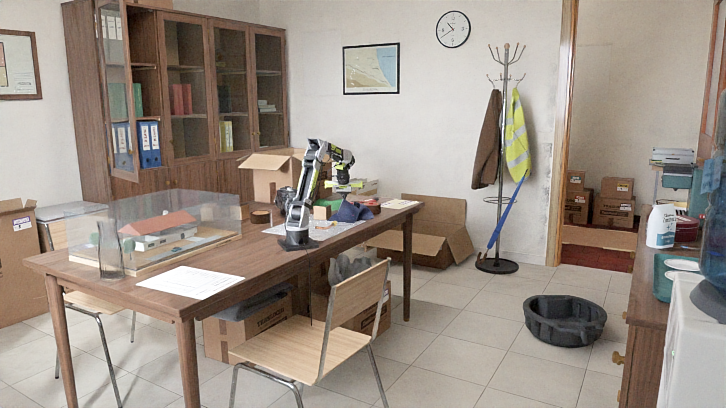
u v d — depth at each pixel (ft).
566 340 8.744
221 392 7.620
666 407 2.752
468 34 13.152
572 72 12.255
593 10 17.347
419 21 13.923
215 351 8.522
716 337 2.453
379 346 9.037
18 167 10.768
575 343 8.727
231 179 14.604
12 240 9.795
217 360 8.562
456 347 8.964
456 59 13.574
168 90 12.408
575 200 17.659
